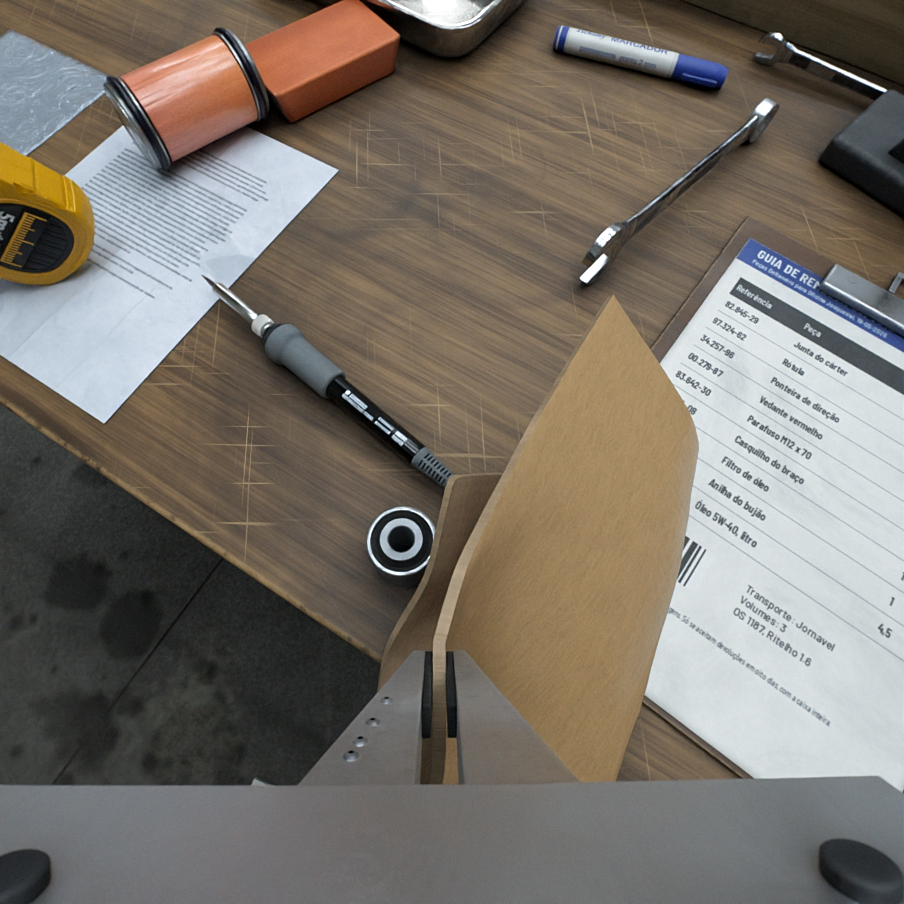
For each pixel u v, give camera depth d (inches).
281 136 16.05
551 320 13.85
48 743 41.63
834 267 14.10
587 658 8.27
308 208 15.06
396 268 14.36
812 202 15.44
